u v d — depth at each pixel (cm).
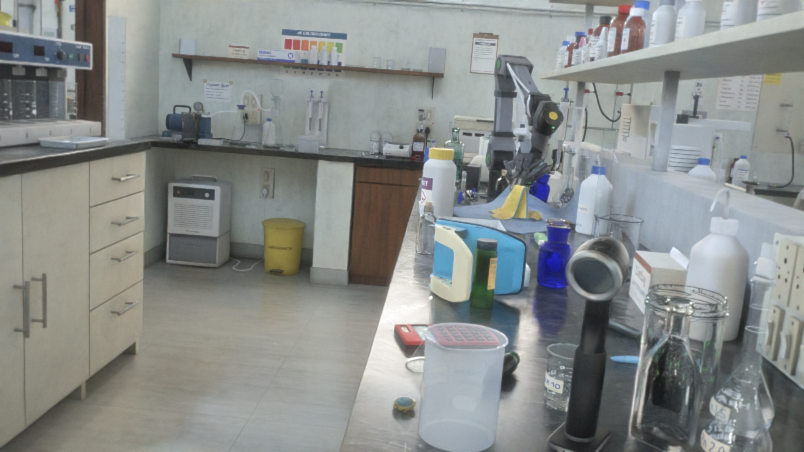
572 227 190.0
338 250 449.3
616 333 102.7
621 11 190.4
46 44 262.0
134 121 455.6
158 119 493.3
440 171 179.4
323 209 445.6
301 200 496.8
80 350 260.0
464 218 173.1
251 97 480.9
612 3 289.7
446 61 475.8
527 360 89.3
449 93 479.1
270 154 438.7
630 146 286.9
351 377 309.4
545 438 68.8
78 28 404.4
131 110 449.9
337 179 441.9
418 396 76.2
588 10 296.0
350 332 366.6
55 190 233.9
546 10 465.0
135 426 252.2
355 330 370.3
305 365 318.8
